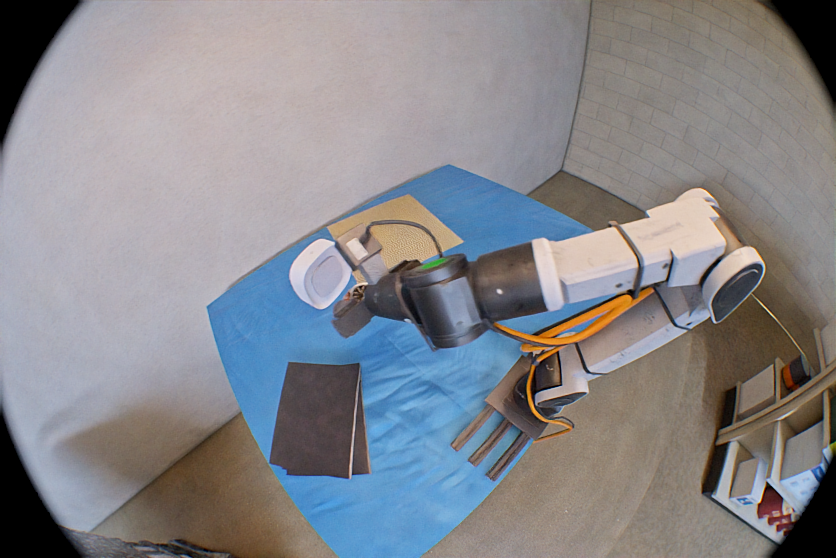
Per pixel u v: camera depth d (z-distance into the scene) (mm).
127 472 507
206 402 917
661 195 2039
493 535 750
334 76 664
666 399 1037
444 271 197
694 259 113
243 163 630
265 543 653
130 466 532
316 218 961
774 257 1019
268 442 401
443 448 408
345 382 472
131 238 433
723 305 113
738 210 1296
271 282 691
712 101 997
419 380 500
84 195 245
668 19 784
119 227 386
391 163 1078
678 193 1855
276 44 465
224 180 611
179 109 383
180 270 619
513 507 835
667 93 1351
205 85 400
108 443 417
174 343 688
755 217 1129
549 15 1076
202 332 782
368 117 859
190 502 687
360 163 964
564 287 168
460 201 917
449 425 437
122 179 340
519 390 409
